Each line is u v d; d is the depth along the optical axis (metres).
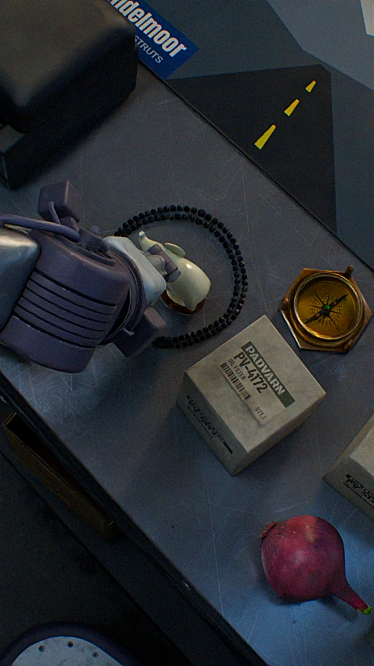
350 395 0.957
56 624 1.589
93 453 0.923
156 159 1.012
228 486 0.923
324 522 0.867
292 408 0.840
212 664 1.744
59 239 0.625
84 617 1.843
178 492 0.919
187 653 1.747
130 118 1.023
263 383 0.843
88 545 1.788
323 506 0.924
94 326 0.629
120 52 0.934
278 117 1.033
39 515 1.891
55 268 0.610
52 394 0.936
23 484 1.905
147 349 0.955
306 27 1.068
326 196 1.011
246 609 0.893
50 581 1.858
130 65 0.972
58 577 1.861
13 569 1.859
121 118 1.023
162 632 1.791
